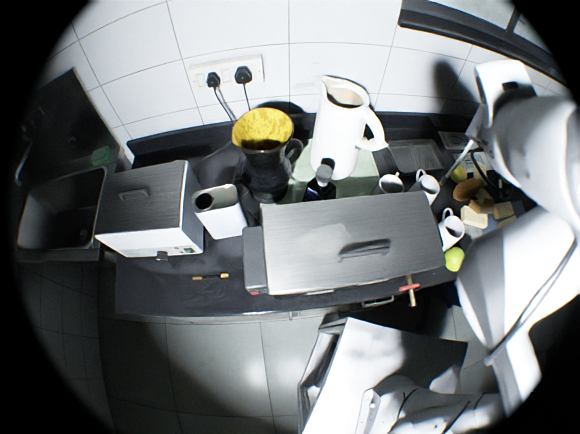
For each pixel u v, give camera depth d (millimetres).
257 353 1348
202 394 1207
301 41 630
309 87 789
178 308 652
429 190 784
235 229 712
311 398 1230
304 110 880
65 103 571
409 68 729
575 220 82
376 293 685
